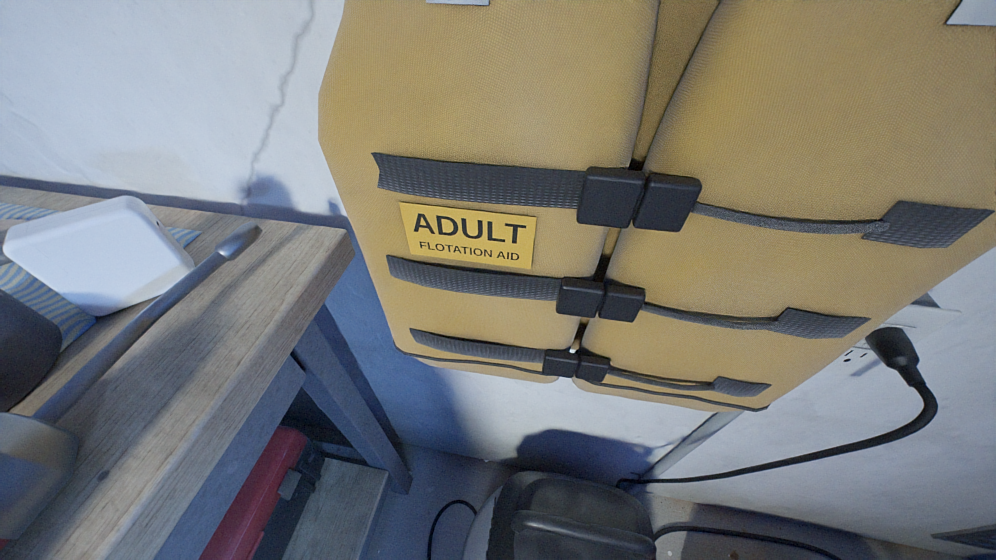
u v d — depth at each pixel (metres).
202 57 0.310
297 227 0.376
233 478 0.341
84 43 0.321
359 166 0.236
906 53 0.151
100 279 0.275
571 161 0.210
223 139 0.370
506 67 0.184
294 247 0.355
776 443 0.631
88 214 0.256
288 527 0.682
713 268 0.248
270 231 0.372
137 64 0.326
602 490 0.634
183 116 0.358
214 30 0.291
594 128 0.196
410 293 0.337
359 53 0.190
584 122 0.195
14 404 0.244
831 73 0.159
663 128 0.206
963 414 0.474
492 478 0.998
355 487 0.761
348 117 0.216
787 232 0.221
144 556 0.210
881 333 0.325
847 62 0.155
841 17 0.146
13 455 0.179
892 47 0.151
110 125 0.384
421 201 0.252
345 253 0.379
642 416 0.650
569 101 0.189
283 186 0.402
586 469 0.927
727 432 0.634
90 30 0.311
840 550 0.889
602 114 0.191
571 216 0.237
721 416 0.564
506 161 0.219
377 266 0.319
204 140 0.375
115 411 0.241
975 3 0.136
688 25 0.203
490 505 0.809
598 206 0.215
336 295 0.545
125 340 0.241
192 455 0.232
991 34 0.143
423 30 0.178
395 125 0.214
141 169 0.424
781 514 0.901
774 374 0.327
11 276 0.325
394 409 0.865
